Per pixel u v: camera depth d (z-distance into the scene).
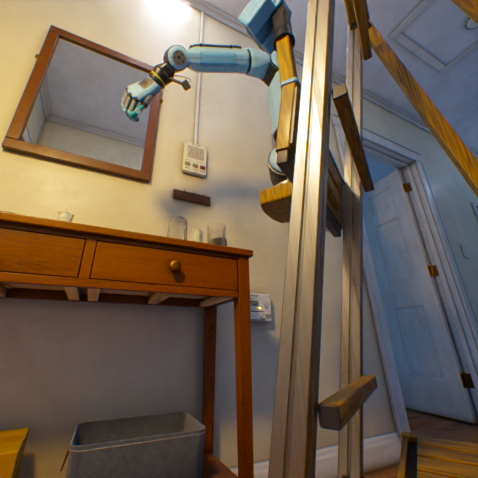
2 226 0.623
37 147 1.007
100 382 0.861
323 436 1.132
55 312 0.874
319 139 0.477
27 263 0.619
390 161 2.461
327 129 0.511
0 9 1.167
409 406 2.184
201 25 1.747
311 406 0.362
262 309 1.171
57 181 1.020
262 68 0.957
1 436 0.639
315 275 0.404
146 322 0.984
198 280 0.790
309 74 0.540
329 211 0.750
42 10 1.261
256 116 1.688
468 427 1.732
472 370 1.850
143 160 1.188
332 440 1.143
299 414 0.354
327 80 0.530
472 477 0.392
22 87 1.088
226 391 1.022
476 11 0.424
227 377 1.042
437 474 0.409
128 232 0.732
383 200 2.670
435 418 1.940
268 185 1.517
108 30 1.398
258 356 1.129
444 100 2.562
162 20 1.614
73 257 0.665
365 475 1.120
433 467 0.424
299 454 0.340
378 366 1.404
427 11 1.865
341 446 0.653
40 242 0.645
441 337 2.021
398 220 2.491
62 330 0.865
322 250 0.443
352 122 0.574
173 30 1.627
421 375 2.132
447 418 1.938
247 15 0.686
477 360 1.844
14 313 0.827
